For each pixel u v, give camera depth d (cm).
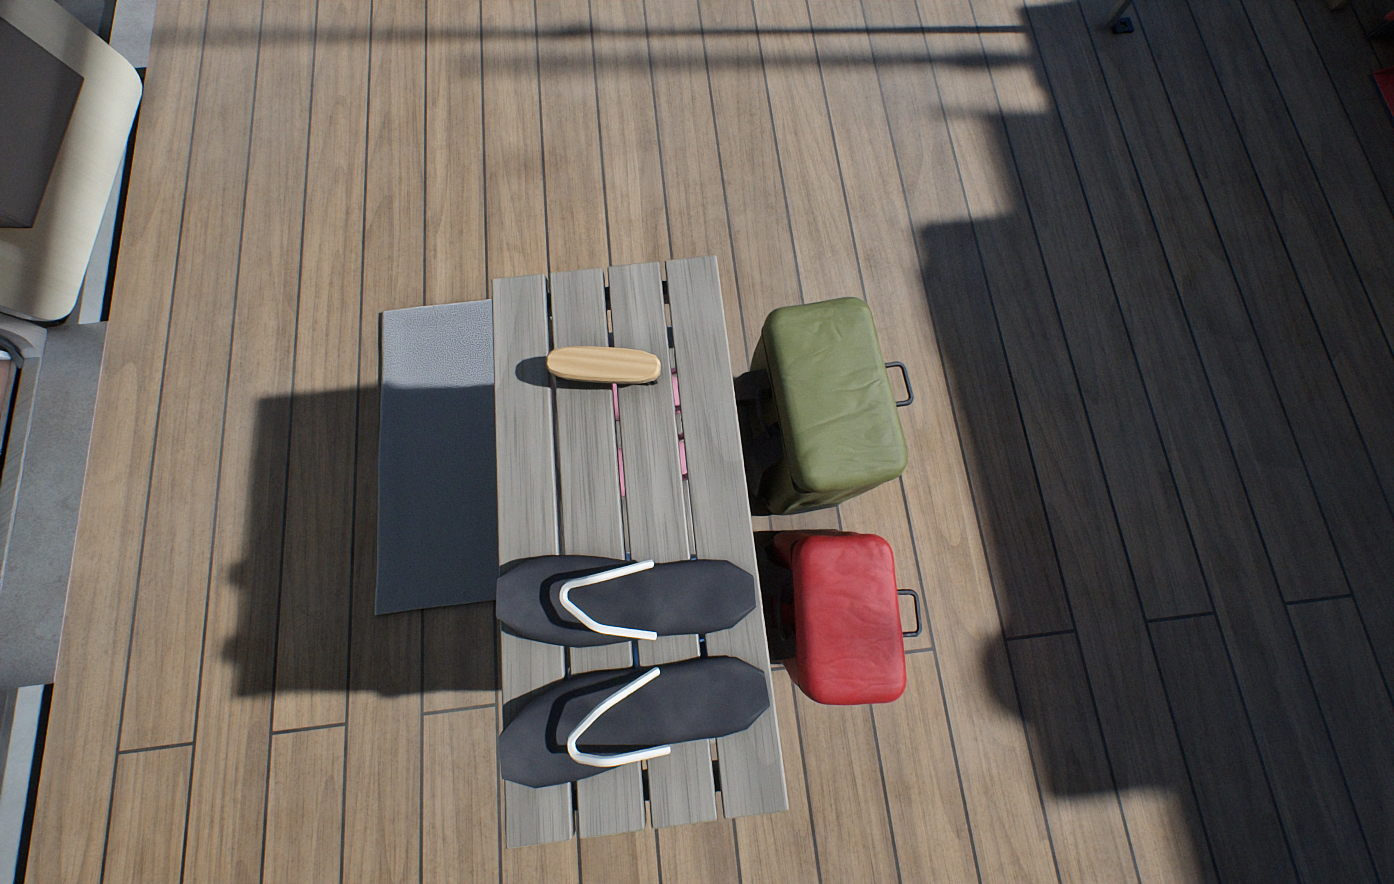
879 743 103.8
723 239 128.6
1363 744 103.8
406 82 138.9
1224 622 108.8
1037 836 100.2
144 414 118.7
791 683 106.2
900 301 124.9
